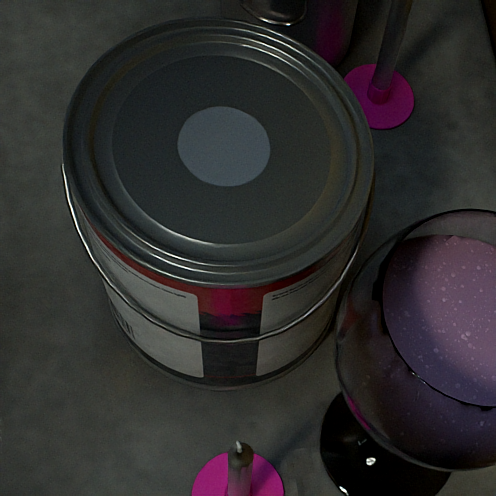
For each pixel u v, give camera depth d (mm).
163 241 393
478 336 389
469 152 629
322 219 413
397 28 551
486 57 659
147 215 394
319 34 572
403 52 645
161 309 430
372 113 619
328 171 421
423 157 619
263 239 403
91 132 400
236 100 423
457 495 546
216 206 403
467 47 659
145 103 412
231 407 533
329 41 585
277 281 401
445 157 623
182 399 528
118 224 389
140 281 408
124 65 413
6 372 511
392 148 616
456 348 385
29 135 561
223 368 498
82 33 592
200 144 411
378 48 641
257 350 480
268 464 524
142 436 516
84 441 508
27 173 552
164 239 393
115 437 512
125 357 529
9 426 502
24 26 585
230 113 419
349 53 634
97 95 404
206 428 526
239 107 422
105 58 413
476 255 400
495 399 381
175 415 524
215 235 398
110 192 395
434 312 388
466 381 381
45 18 590
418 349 380
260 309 425
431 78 642
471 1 674
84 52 588
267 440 531
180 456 517
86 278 539
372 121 617
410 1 531
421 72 642
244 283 391
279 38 439
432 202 609
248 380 526
